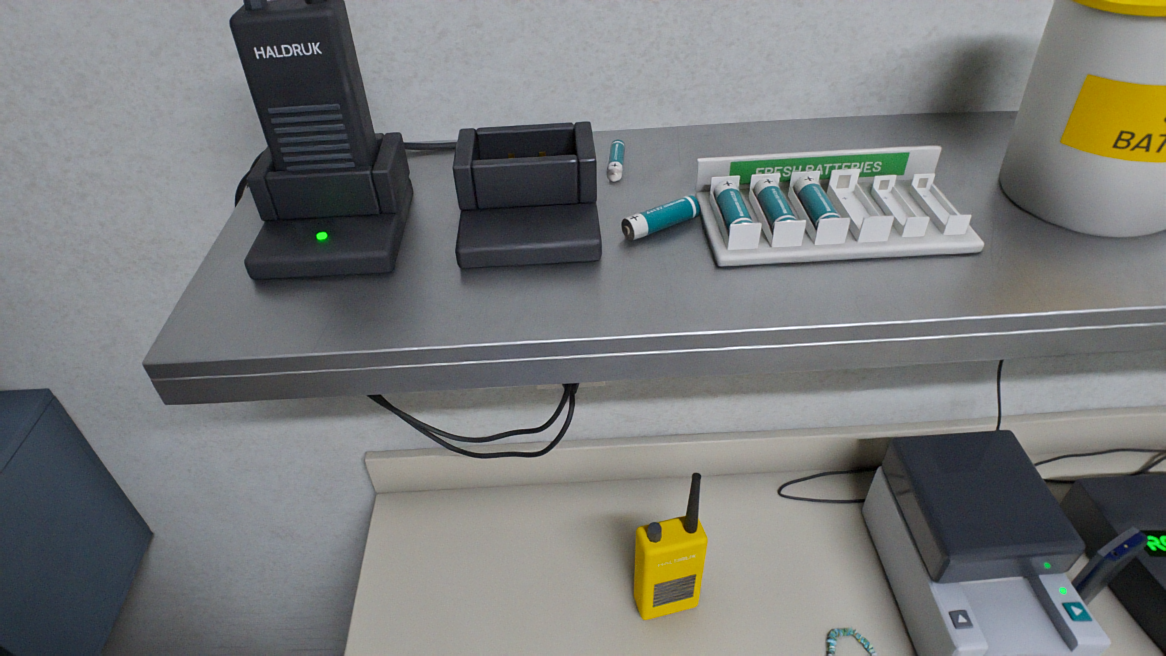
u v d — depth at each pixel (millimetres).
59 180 549
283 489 812
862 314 358
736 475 792
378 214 424
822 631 652
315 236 410
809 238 398
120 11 469
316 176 406
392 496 793
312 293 394
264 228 419
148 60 492
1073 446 782
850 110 534
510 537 745
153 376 361
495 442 770
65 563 700
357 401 722
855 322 353
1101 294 360
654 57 504
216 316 382
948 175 460
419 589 705
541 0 476
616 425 758
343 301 387
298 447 765
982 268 382
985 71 515
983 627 578
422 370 364
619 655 645
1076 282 369
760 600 679
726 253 391
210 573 927
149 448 761
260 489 811
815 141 504
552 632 665
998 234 406
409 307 380
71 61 489
